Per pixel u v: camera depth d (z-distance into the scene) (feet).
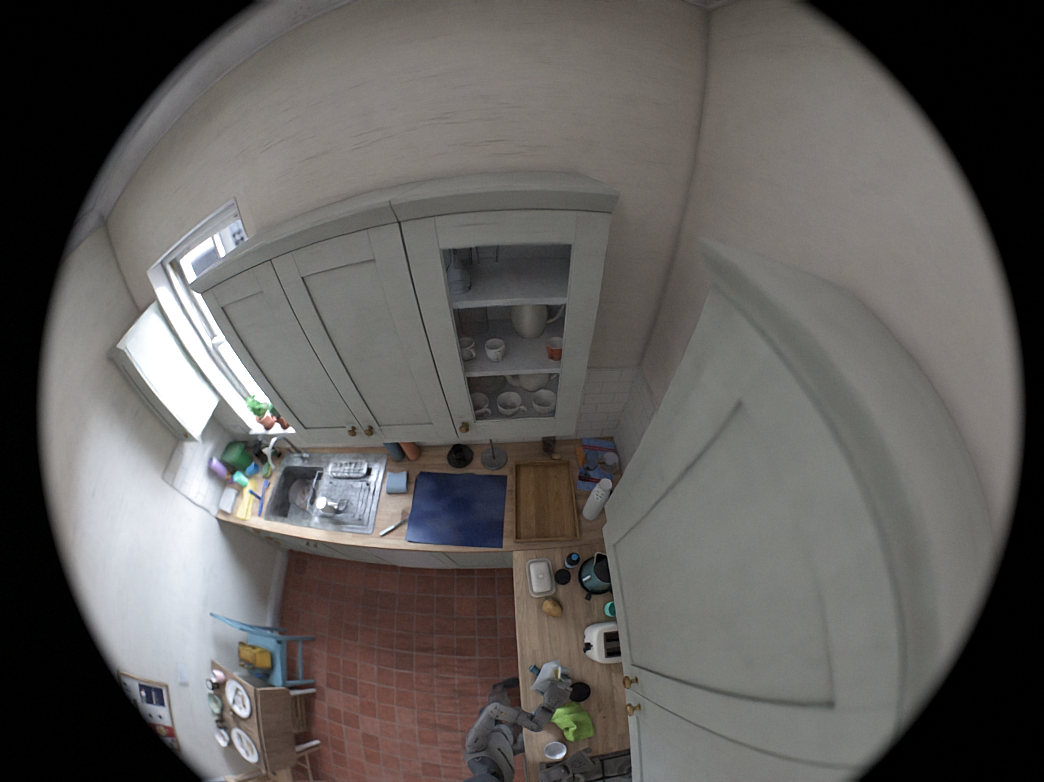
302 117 1.184
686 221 2.368
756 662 0.557
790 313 0.509
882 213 0.458
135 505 1.573
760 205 1.361
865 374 0.382
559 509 4.495
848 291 0.852
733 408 0.869
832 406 0.448
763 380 0.710
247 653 2.689
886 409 0.312
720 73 0.959
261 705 1.864
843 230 0.771
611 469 4.936
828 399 0.459
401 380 2.597
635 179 2.133
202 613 2.400
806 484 0.534
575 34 0.987
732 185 1.563
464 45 1.042
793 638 0.450
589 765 1.489
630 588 1.868
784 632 0.495
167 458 2.639
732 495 0.891
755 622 0.637
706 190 1.906
